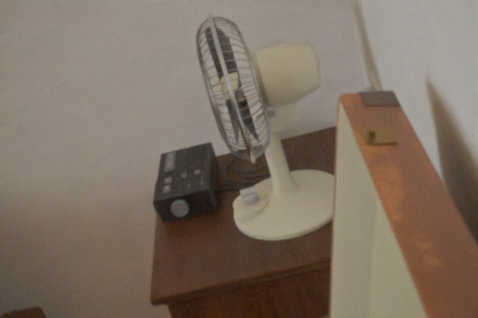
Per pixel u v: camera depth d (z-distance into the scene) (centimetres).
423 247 67.2
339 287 105.2
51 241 203.9
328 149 180.4
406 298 85.7
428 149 111.3
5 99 187.1
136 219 202.1
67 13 179.0
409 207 72.4
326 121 192.8
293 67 147.4
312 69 148.2
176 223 170.6
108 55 183.6
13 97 187.0
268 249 154.9
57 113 189.1
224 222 166.4
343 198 99.6
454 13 72.3
